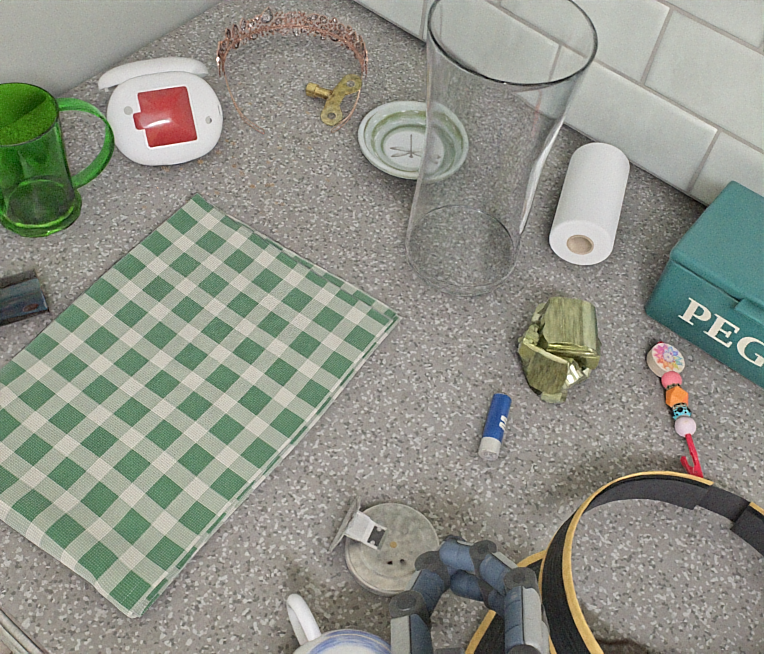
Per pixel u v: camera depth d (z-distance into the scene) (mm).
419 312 713
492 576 498
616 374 697
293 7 922
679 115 764
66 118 800
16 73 795
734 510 623
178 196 759
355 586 581
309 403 647
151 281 698
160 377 650
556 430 663
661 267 765
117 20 853
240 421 636
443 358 690
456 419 660
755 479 655
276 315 691
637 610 590
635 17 734
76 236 724
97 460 609
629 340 717
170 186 765
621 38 755
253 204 762
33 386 636
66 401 632
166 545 578
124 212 744
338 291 708
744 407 690
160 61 769
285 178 783
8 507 580
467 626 574
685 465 647
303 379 660
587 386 688
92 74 867
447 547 525
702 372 706
